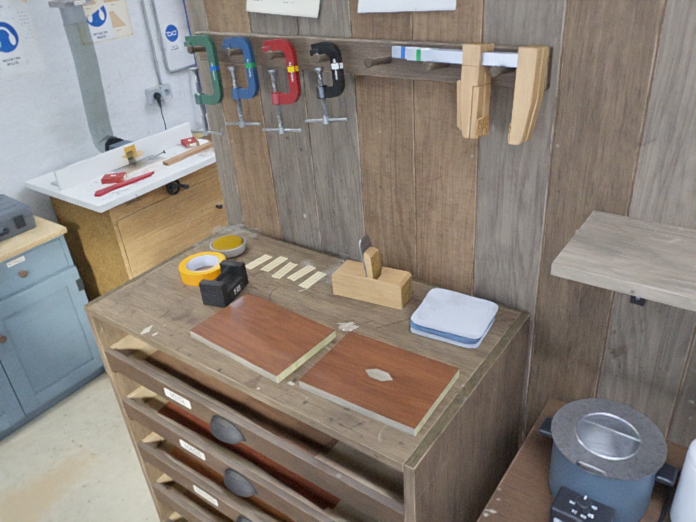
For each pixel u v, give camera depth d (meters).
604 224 1.026
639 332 1.134
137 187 2.591
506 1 1.008
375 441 0.968
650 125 0.961
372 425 0.999
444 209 1.275
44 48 2.714
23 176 2.777
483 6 1.038
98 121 3.013
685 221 0.995
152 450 1.589
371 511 1.045
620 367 1.192
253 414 1.282
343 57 1.228
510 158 1.132
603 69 0.965
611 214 1.056
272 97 1.317
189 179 2.864
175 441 1.440
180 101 3.387
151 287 1.449
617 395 1.225
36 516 2.214
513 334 1.182
